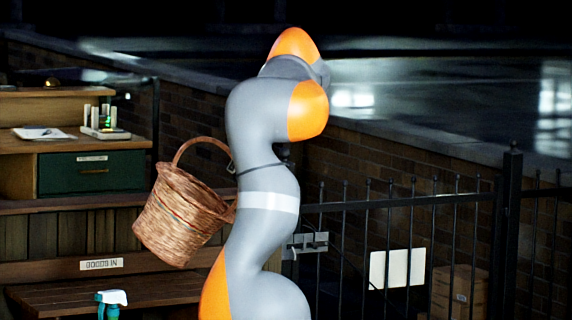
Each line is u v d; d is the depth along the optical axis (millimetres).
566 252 6792
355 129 8332
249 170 3121
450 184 7581
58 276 4965
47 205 4868
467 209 7461
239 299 3059
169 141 10641
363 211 8338
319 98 3157
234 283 3075
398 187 8011
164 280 5049
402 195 7979
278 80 3165
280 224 3104
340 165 8542
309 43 3535
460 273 6950
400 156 7991
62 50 12425
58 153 6535
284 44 3517
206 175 10117
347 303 7949
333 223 8635
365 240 5588
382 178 8151
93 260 5020
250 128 3137
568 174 6729
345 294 8142
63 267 4970
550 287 6078
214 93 9972
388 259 5651
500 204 5874
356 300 8020
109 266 5053
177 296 4840
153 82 8434
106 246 5079
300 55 3512
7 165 6826
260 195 3103
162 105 10724
